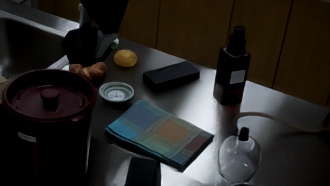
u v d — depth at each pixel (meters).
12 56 1.958
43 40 1.859
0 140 1.088
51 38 1.838
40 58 1.900
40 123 0.912
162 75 1.627
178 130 1.434
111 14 1.070
